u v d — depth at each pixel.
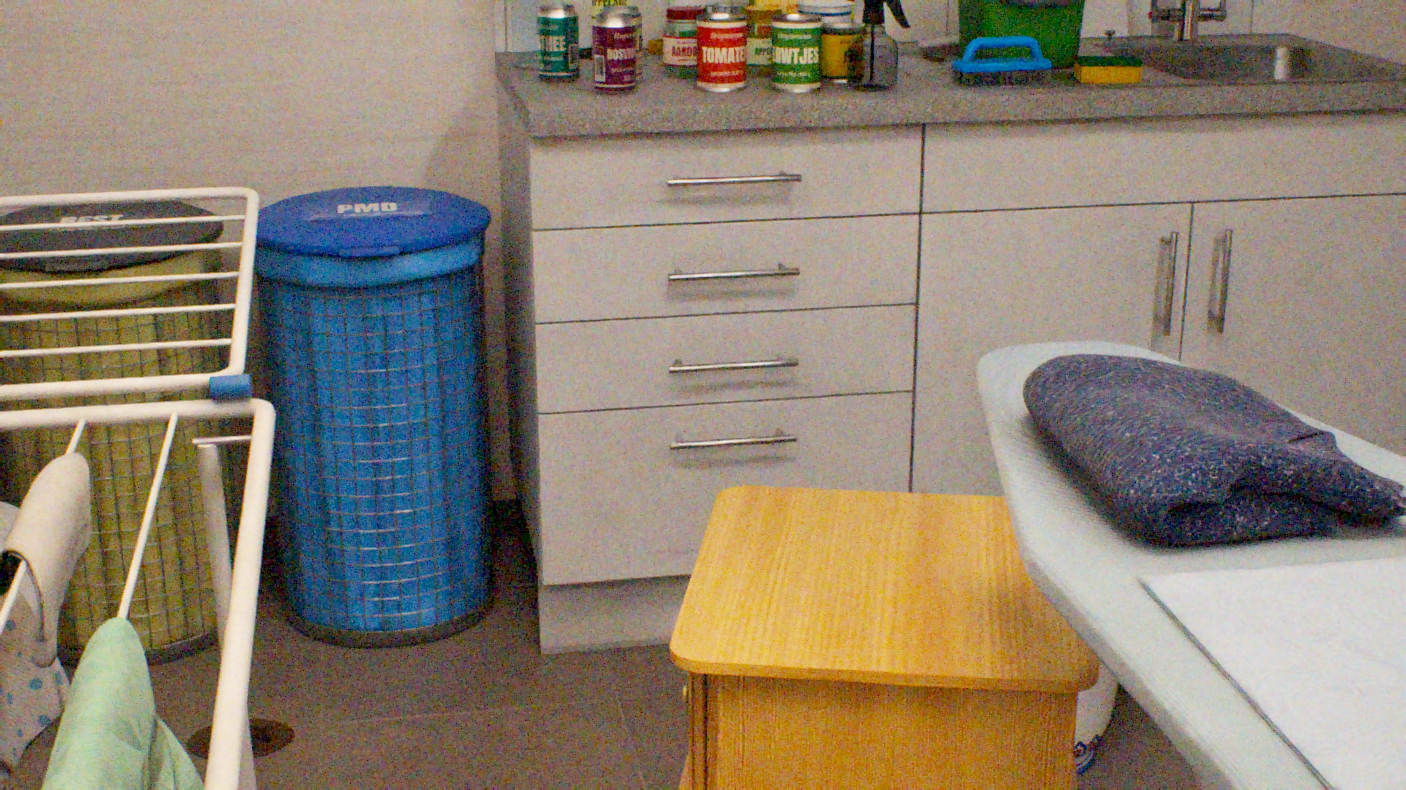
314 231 2.796
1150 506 1.199
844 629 1.745
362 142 3.179
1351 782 0.926
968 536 1.961
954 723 1.682
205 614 3.001
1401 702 1.010
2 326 2.796
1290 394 3.015
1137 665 1.066
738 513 2.024
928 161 2.770
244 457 3.316
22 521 1.159
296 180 3.178
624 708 2.802
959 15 3.040
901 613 1.778
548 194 2.677
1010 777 1.693
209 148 3.133
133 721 0.949
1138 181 2.844
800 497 2.069
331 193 3.041
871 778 1.711
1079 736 2.554
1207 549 1.224
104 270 2.721
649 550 2.885
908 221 2.794
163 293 2.782
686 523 2.883
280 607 3.147
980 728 1.681
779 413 2.854
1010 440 1.429
